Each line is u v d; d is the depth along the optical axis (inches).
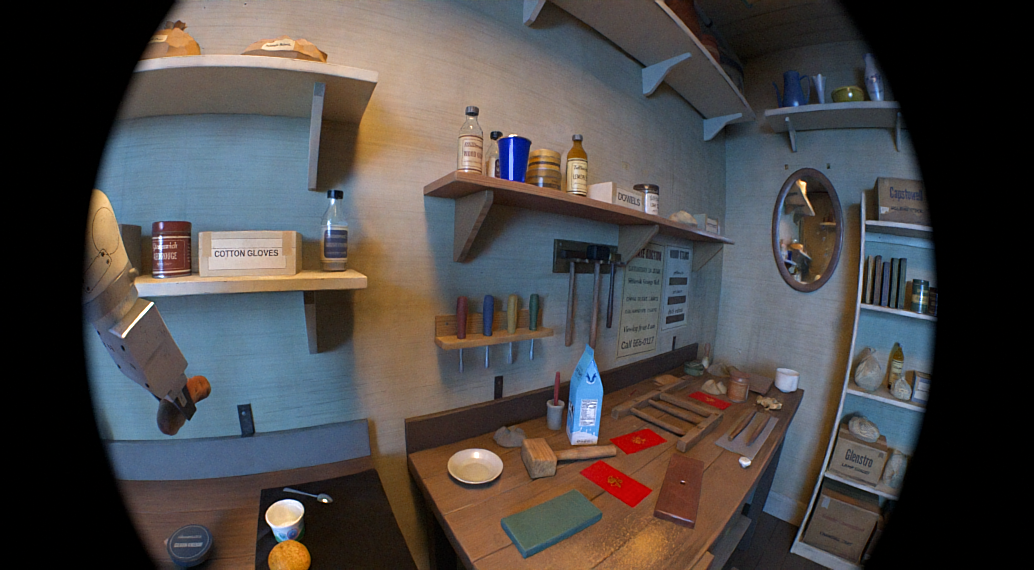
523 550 20.31
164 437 18.65
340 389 28.31
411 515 33.76
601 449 32.76
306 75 16.96
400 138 28.80
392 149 28.53
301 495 22.33
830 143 48.78
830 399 51.45
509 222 36.88
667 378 56.15
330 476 25.57
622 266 47.67
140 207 16.31
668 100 53.69
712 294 72.23
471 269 34.85
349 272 23.77
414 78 28.58
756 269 67.18
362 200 27.65
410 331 31.76
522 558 20.30
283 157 23.20
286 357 25.25
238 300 22.46
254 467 23.20
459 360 35.27
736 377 45.52
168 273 15.29
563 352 44.22
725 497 24.99
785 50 53.02
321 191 25.49
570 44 38.98
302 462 25.83
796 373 47.94
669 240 57.26
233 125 20.24
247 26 18.90
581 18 37.83
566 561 20.01
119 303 7.32
